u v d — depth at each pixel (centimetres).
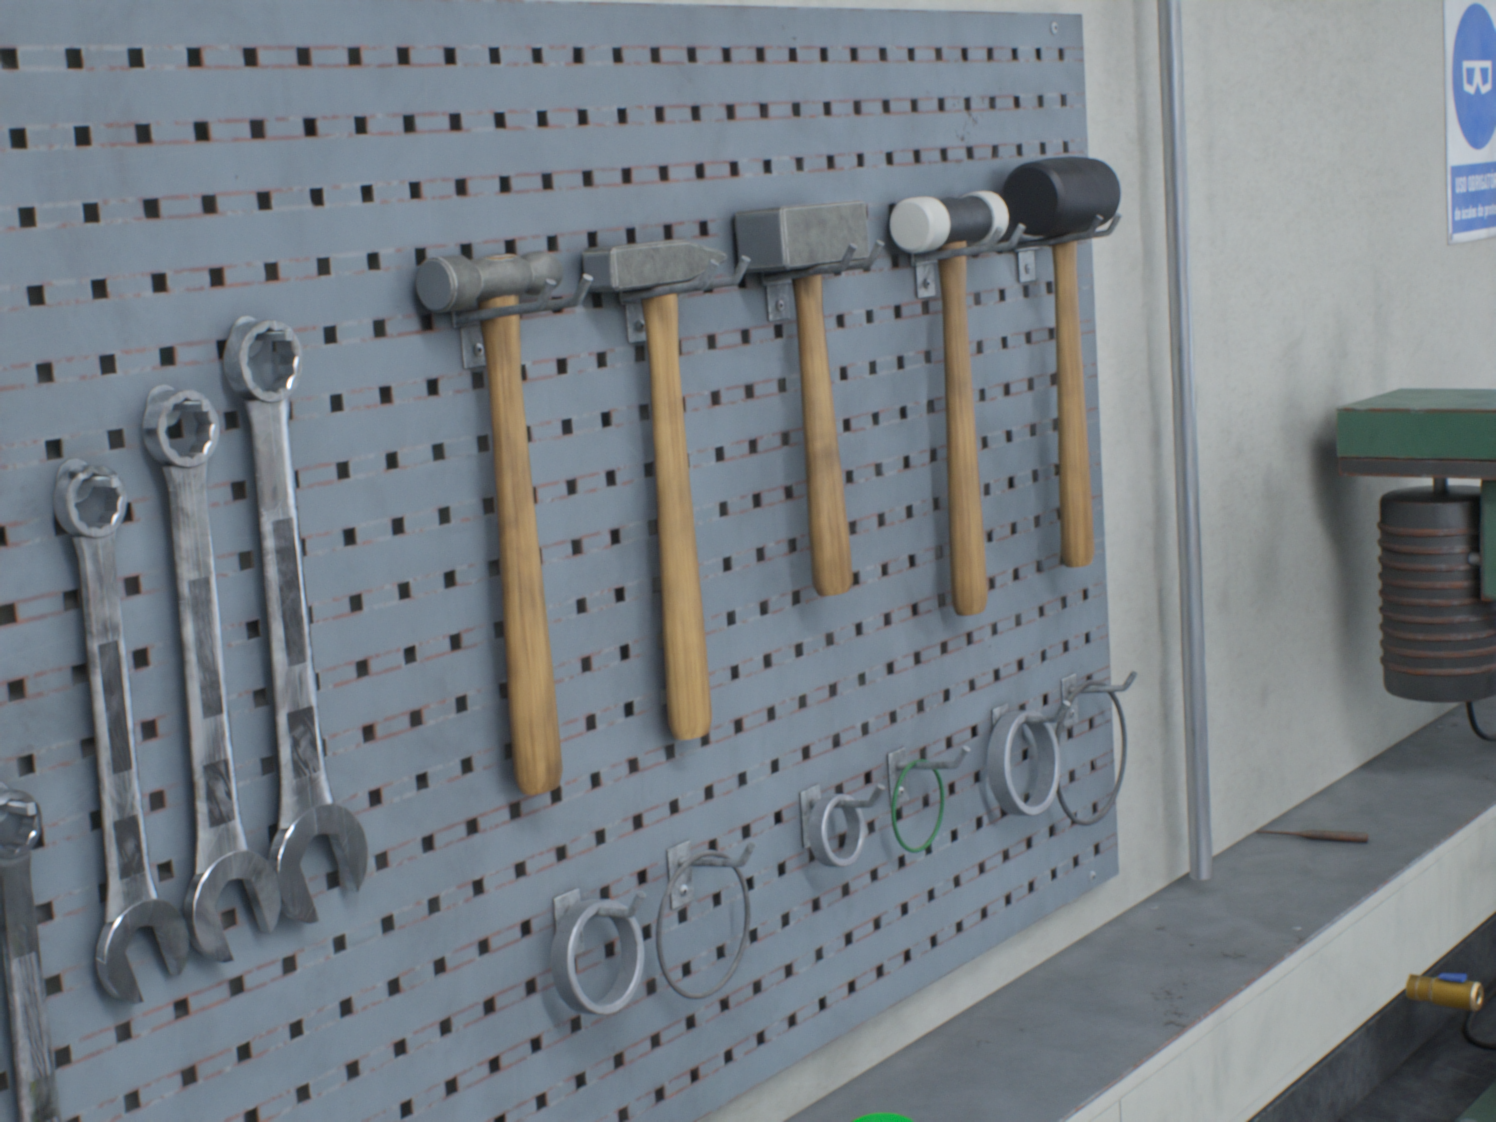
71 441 115.5
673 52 151.9
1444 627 236.0
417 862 136.5
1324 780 248.4
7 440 112.5
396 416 133.5
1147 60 208.8
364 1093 133.9
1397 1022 265.0
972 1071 177.7
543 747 140.0
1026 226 182.8
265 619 126.3
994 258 185.4
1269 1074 196.8
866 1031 179.4
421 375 134.9
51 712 115.3
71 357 115.3
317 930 130.4
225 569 123.9
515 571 138.0
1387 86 253.5
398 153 132.6
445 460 136.8
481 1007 141.5
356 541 131.4
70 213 114.8
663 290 146.2
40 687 114.7
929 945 182.4
